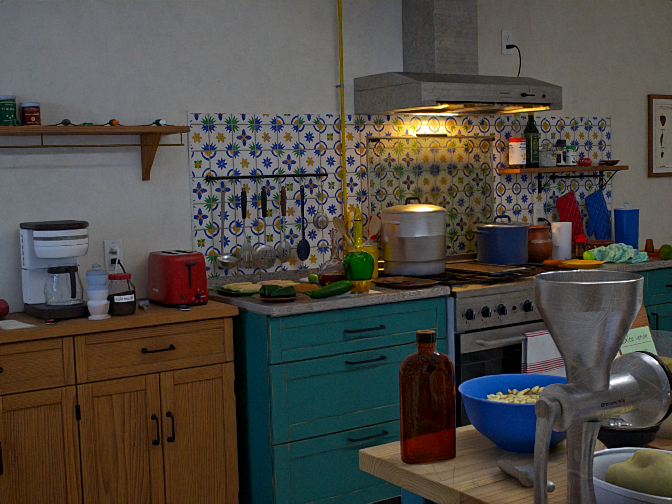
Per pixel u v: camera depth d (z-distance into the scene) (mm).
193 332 3324
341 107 4054
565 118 4864
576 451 1189
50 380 3048
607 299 1124
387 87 3929
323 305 3373
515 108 4239
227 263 3712
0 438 2969
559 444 1605
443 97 3806
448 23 4111
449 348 3744
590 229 4903
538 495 1160
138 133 3493
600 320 1132
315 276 3884
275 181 3947
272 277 3949
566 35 4841
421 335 1512
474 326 3745
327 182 4088
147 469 3257
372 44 4182
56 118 3435
